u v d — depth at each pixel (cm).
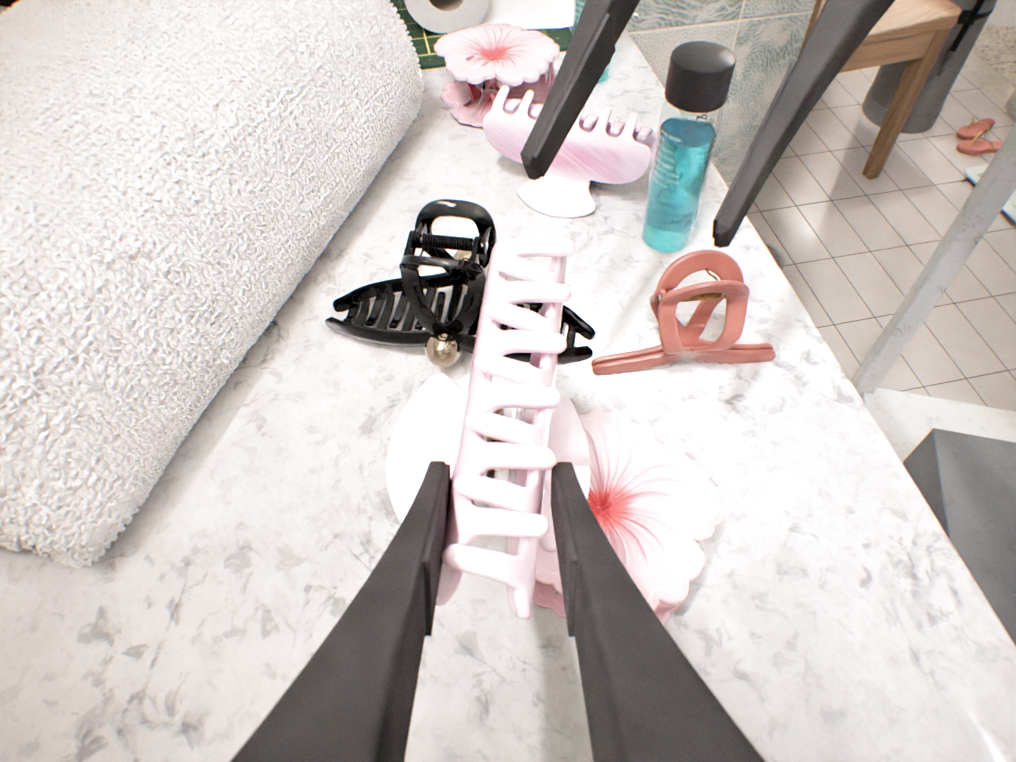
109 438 24.4
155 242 25.8
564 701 23.5
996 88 205.6
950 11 145.1
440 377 19.8
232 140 28.8
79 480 23.5
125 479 25.2
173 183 26.6
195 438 30.4
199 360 27.7
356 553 27.0
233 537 27.5
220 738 23.1
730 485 28.4
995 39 223.2
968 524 87.7
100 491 24.2
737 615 25.2
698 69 28.3
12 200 23.2
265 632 25.2
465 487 13.6
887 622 24.8
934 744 22.4
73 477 23.4
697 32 67.4
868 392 112.5
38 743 23.1
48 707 23.8
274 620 25.5
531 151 18.1
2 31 30.6
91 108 25.9
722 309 34.2
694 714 7.5
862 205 174.2
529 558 13.8
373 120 36.4
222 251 28.4
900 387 139.8
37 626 25.5
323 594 26.0
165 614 25.7
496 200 39.8
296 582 26.3
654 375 31.9
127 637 25.2
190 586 26.3
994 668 23.8
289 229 31.8
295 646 24.9
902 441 106.9
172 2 30.2
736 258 36.4
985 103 200.8
